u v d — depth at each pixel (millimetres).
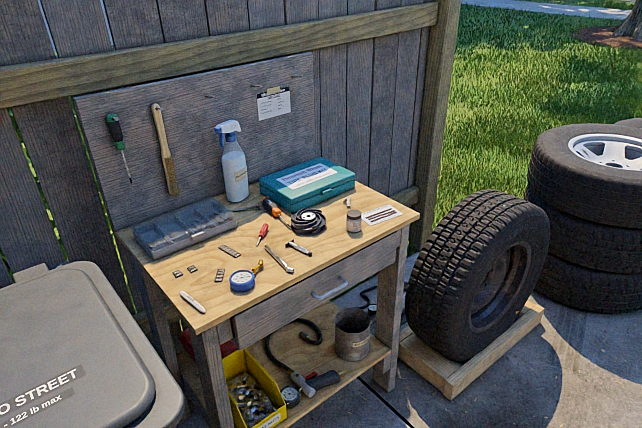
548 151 2125
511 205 1721
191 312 1093
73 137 1342
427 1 2030
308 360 1696
